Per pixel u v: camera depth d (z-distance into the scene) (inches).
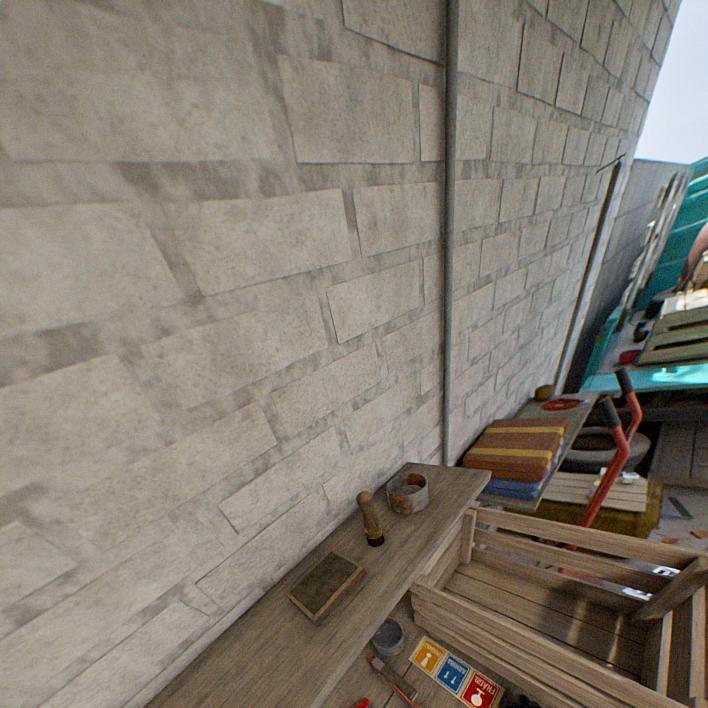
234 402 12.66
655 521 51.23
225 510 14.08
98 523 10.40
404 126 14.18
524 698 21.34
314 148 11.47
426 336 21.83
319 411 16.43
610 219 53.91
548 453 29.31
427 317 21.09
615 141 39.71
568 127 27.76
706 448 72.75
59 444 8.96
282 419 14.81
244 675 13.76
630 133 44.27
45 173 7.16
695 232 87.09
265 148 10.28
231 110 9.27
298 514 18.05
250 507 15.14
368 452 21.35
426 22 13.18
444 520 17.88
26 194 7.07
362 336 16.99
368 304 16.38
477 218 21.49
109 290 8.60
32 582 9.59
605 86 30.78
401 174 15.13
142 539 11.75
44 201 7.29
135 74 7.61
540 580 29.21
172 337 10.18
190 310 10.31
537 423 34.97
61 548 9.92
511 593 29.95
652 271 90.88
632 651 22.45
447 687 25.67
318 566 17.20
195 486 12.57
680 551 18.64
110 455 10.05
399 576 15.44
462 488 19.96
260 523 16.19
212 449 12.57
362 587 15.72
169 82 8.10
